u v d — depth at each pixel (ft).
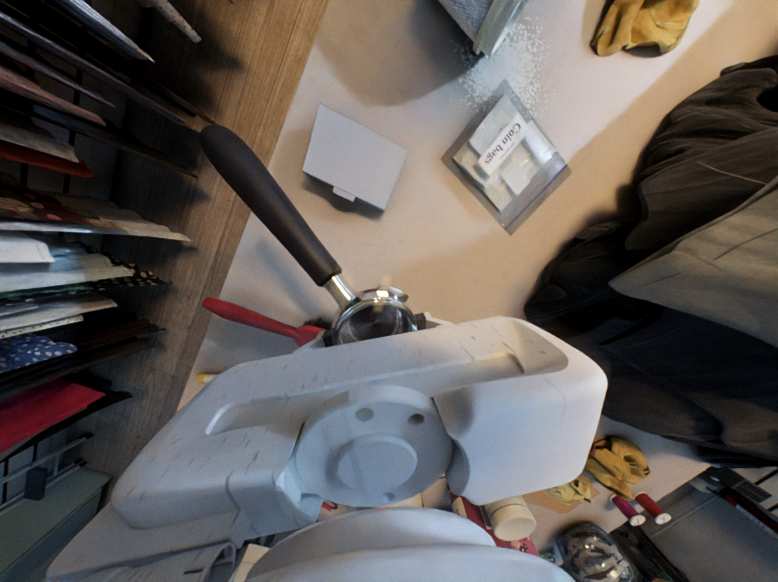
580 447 0.221
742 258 0.463
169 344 3.934
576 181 0.845
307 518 0.228
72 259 2.246
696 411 0.761
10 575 3.676
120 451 4.761
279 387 0.310
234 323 0.981
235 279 0.913
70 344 2.443
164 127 2.857
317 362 0.359
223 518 0.197
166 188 3.095
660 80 0.747
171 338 3.895
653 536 6.515
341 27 0.664
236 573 1.982
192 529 0.193
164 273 3.499
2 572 3.556
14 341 2.229
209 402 0.301
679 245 0.520
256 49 2.640
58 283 2.000
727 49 0.727
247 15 2.536
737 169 0.563
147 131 2.863
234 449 0.219
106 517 0.214
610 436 1.362
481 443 0.203
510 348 0.313
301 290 0.943
